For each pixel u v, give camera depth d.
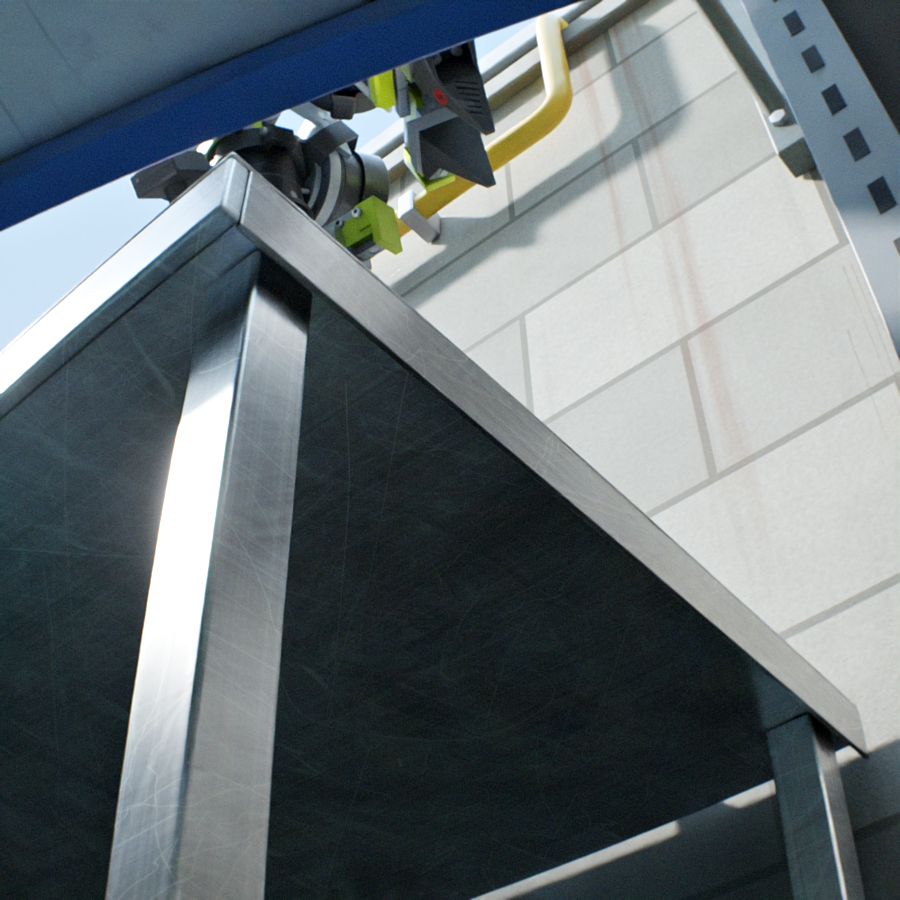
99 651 0.812
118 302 0.590
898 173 0.511
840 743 0.914
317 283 0.589
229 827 0.396
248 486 0.495
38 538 0.732
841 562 1.038
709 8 1.370
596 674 0.837
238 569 0.465
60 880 1.061
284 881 1.053
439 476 0.701
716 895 0.938
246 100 0.527
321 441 0.680
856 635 0.987
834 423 1.127
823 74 0.584
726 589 0.822
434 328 0.664
